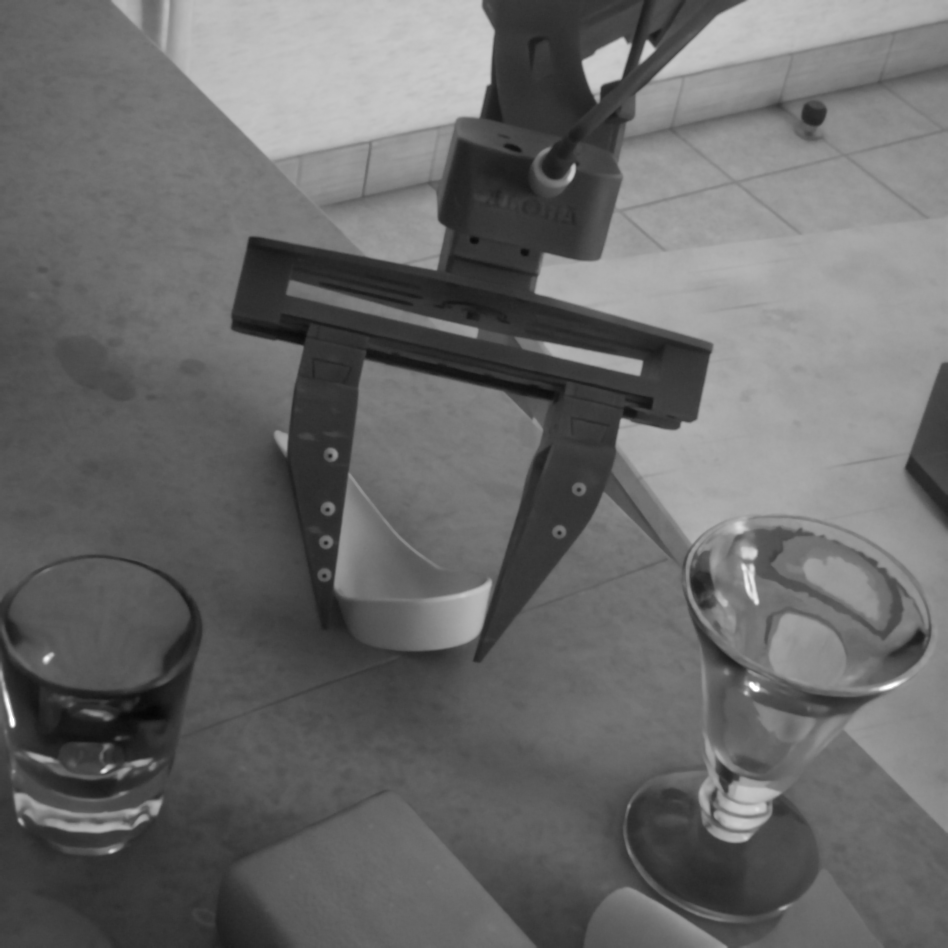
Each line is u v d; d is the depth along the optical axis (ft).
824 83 9.740
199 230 2.747
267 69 7.768
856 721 2.783
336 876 1.823
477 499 2.411
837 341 3.486
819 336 3.489
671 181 8.944
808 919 1.878
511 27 2.133
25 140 2.848
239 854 1.952
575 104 2.126
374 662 2.178
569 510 2.113
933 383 3.431
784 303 3.550
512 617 2.140
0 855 1.907
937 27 9.983
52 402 2.422
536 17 2.135
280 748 2.063
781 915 2.001
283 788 2.024
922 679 2.869
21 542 2.232
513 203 1.841
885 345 3.500
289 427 2.214
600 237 1.864
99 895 1.890
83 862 1.916
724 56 9.248
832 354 3.453
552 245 1.854
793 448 3.234
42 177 2.784
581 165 1.852
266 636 2.182
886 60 9.909
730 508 3.093
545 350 3.335
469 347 2.128
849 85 9.862
